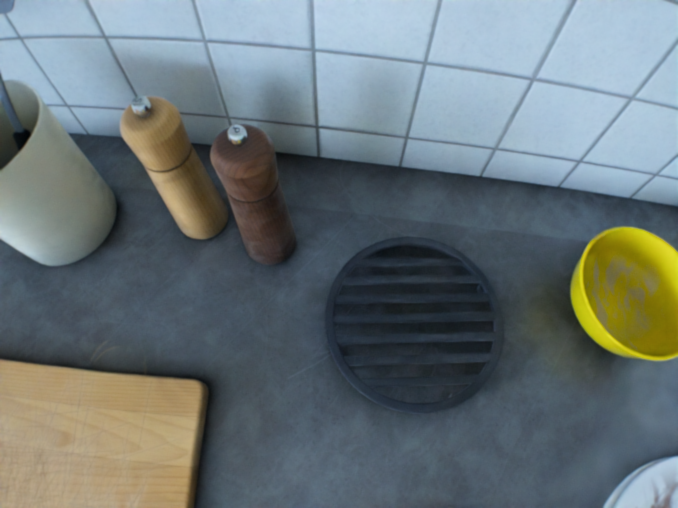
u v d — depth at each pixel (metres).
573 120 0.391
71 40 0.355
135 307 0.406
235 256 0.434
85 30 0.345
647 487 0.337
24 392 0.344
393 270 0.438
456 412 0.382
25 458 0.321
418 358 0.383
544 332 0.418
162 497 0.319
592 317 0.365
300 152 0.488
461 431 0.375
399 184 0.483
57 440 0.330
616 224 0.478
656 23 0.283
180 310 0.407
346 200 0.470
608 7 0.280
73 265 0.420
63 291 0.408
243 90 0.405
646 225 0.480
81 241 0.403
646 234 0.404
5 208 0.312
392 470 0.359
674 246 0.470
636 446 0.374
